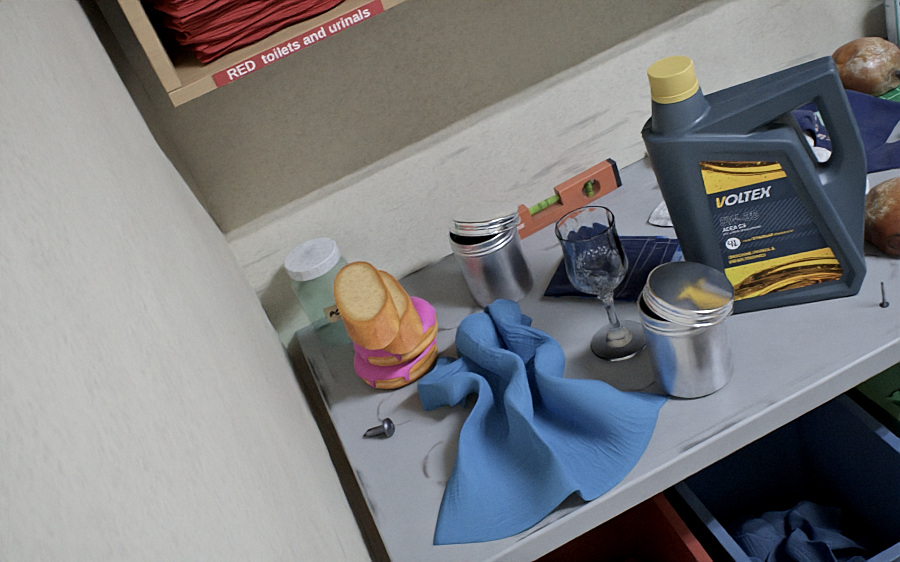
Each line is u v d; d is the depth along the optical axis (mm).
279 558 508
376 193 1332
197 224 985
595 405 1017
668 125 1012
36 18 601
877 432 1388
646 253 1250
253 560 440
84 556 241
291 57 1213
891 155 1251
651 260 1237
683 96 995
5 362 254
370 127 1287
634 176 1415
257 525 492
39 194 382
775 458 1680
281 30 975
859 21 1468
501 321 1150
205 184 1248
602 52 1350
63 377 296
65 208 416
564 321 1211
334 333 1347
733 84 1443
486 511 1007
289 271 1262
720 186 1028
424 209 1366
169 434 399
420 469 1090
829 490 1623
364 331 1129
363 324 1131
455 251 1245
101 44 925
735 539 1570
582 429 1048
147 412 380
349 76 1247
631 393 1069
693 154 1010
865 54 1353
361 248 1361
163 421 400
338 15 955
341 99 1257
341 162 1295
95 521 262
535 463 1024
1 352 255
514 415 1037
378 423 1173
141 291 496
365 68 1250
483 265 1233
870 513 1518
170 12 939
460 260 1249
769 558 1523
